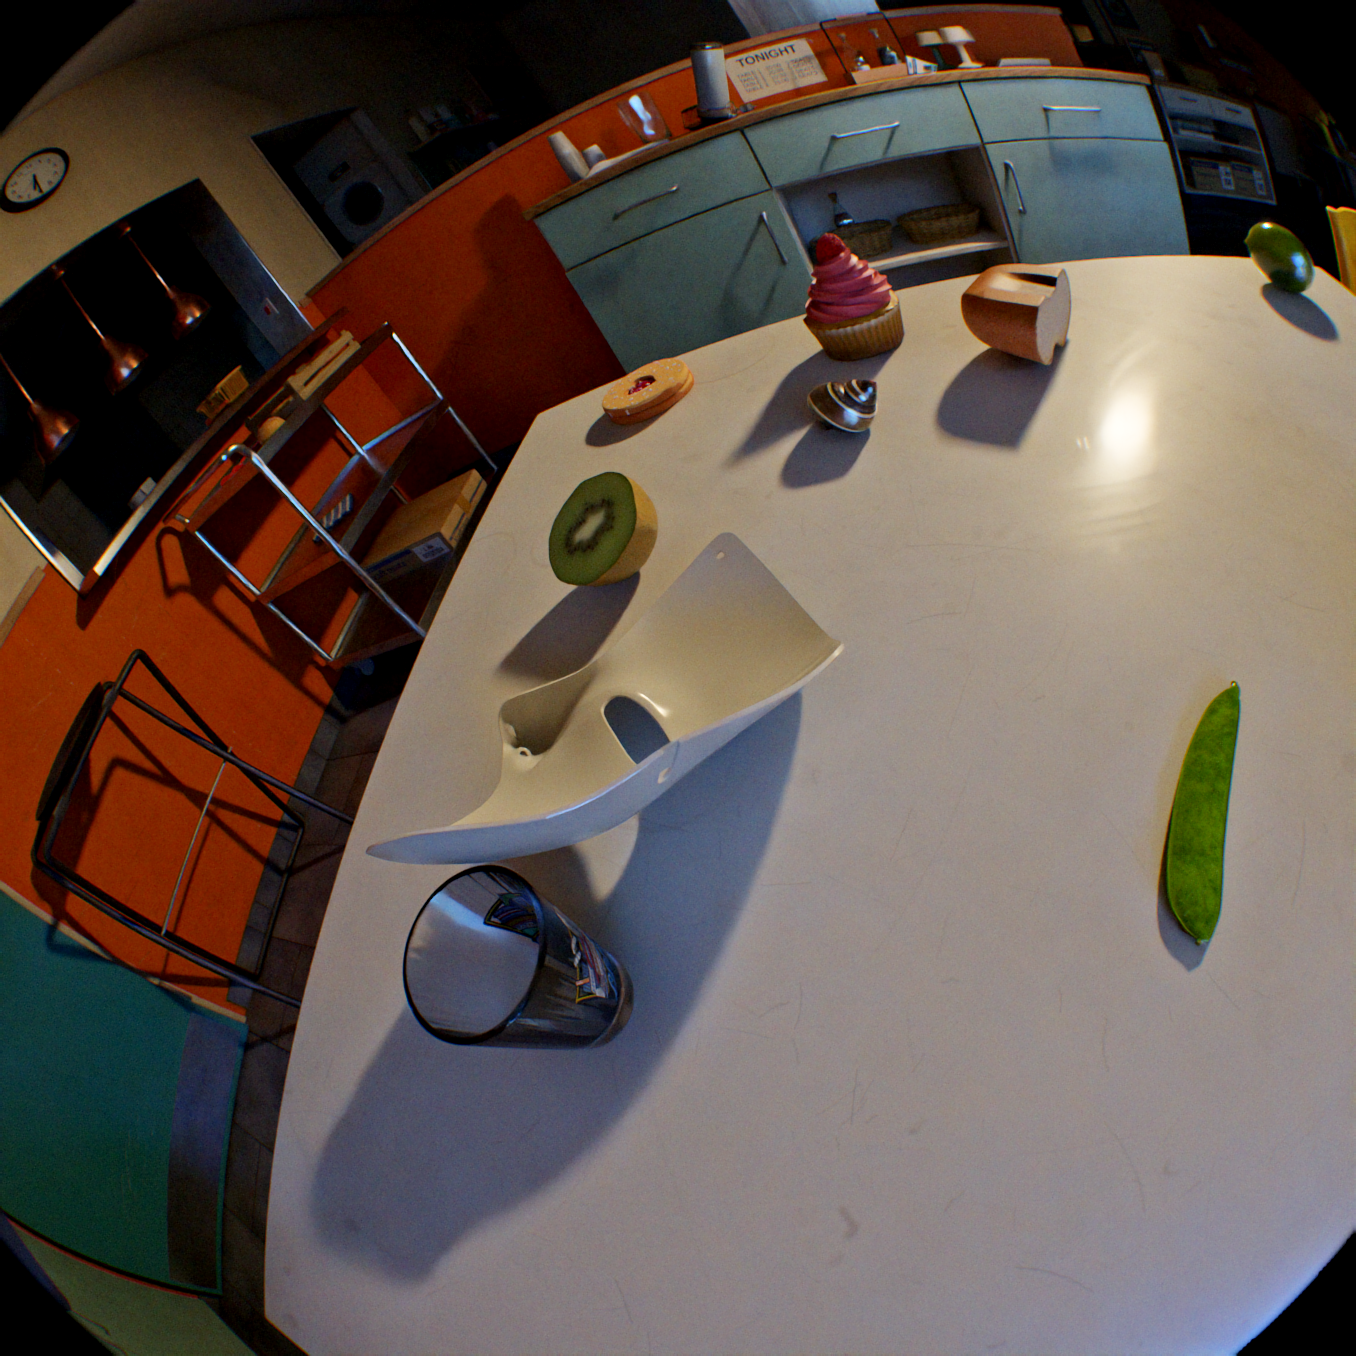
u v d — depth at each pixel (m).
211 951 1.297
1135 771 0.153
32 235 0.628
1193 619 0.166
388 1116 0.190
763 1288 0.111
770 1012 0.166
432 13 2.344
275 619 1.727
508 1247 0.142
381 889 0.266
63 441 1.115
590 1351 0.108
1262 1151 0.066
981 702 0.193
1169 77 1.243
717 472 0.340
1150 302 0.271
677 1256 0.126
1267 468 0.174
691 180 1.212
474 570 0.401
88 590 1.074
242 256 1.571
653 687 0.246
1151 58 1.050
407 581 1.926
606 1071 0.174
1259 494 0.172
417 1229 0.154
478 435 2.421
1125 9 1.495
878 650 0.224
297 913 1.469
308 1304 0.134
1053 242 1.135
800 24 1.063
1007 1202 0.102
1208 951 0.113
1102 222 1.030
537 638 0.321
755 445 0.341
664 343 1.616
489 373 2.180
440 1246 0.147
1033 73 0.737
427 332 2.031
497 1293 0.130
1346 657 0.122
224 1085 1.134
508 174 1.522
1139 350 0.251
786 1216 0.125
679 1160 0.147
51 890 0.888
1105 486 0.215
